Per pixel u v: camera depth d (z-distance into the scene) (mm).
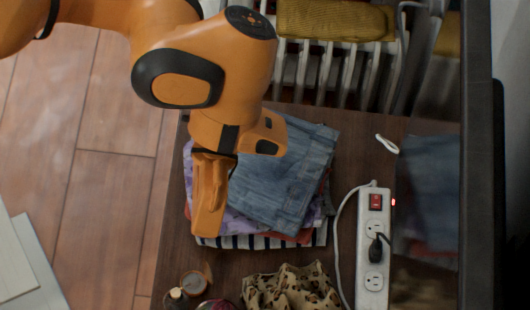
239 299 1694
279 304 1649
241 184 1707
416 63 2159
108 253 2386
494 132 1070
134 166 2493
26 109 2548
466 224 897
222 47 1283
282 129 1409
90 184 2464
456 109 983
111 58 2630
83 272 2361
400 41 1879
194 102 1304
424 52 2059
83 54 2631
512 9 1311
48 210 2427
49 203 2435
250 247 1720
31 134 2517
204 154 1422
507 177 1248
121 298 2338
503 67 1332
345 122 1858
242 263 1724
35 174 2468
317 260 1676
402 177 1309
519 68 1243
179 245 1732
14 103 2554
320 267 1665
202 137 1369
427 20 2061
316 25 1944
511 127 1255
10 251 1822
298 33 1930
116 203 2445
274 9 2386
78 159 2493
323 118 1860
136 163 2497
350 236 1757
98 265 2371
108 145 2515
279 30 1934
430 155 1109
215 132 1356
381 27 1949
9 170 2469
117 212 2435
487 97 959
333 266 1730
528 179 1146
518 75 1245
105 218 2426
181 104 1303
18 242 1831
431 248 1037
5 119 2532
